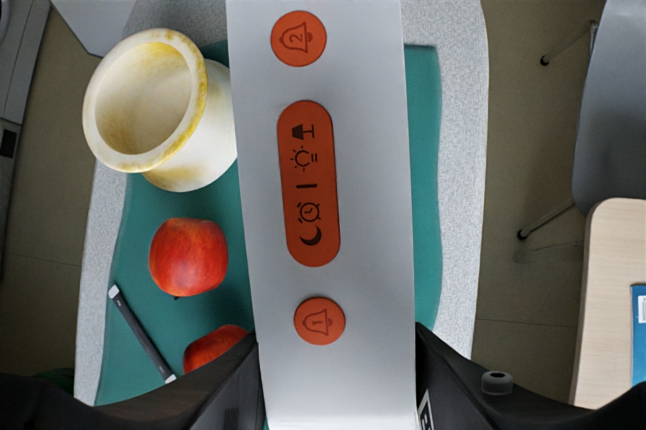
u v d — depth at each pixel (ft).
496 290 3.854
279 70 0.362
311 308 0.394
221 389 0.294
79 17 3.713
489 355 3.807
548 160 3.863
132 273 1.403
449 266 1.197
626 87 2.440
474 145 1.215
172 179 1.317
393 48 0.352
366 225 0.379
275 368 0.410
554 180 3.834
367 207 0.376
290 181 0.375
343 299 0.392
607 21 2.450
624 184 2.382
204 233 1.169
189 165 1.267
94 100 1.207
